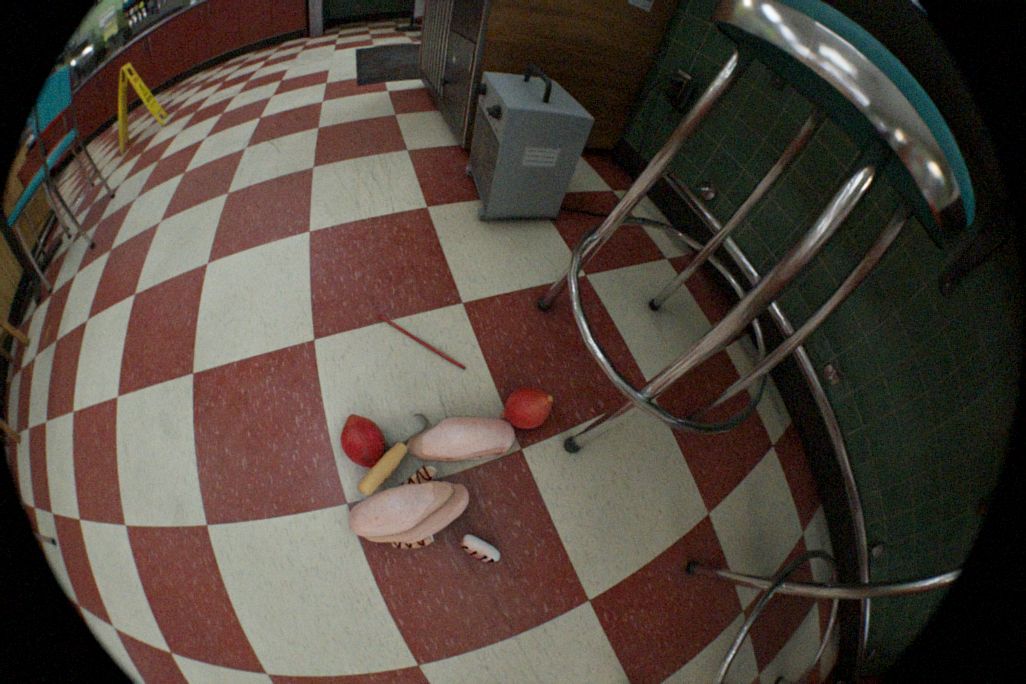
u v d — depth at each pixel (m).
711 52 0.566
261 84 1.177
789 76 0.192
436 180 0.838
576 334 0.658
